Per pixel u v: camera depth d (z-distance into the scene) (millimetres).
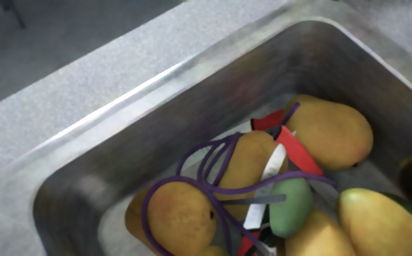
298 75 563
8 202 357
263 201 376
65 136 388
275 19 460
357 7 467
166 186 452
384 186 523
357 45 442
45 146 383
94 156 401
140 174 508
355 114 479
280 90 596
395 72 416
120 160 444
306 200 411
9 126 401
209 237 427
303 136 499
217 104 495
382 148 502
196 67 428
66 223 421
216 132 565
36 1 1781
